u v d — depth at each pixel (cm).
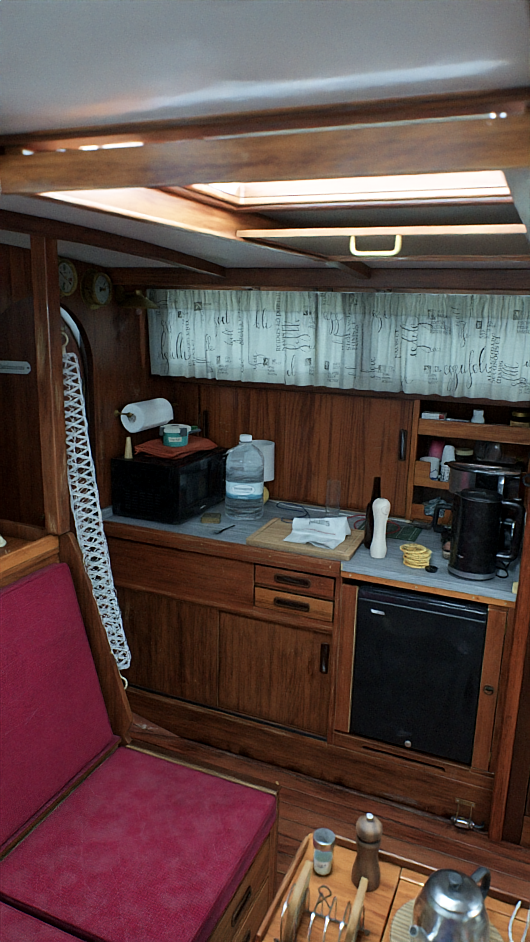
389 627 234.4
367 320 248.9
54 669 188.2
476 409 271.4
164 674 280.8
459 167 56.6
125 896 153.9
